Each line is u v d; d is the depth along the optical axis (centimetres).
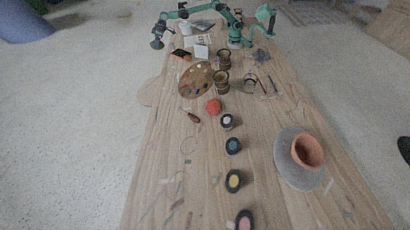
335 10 405.0
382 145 133.3
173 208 42.9
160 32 70.2
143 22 247.3
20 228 77.9
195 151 54.5
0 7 156.0
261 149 57.4
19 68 152.4
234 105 70.8
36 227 78.7
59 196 88.0
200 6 76.5
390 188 109.4
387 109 165.1
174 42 103.2
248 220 38.6
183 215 42.1
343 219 45.1
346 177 53.5
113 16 251.2
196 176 49.0
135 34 219.2
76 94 137.8
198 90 74.3
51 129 114.0
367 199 49.4
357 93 178.5
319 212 45.7
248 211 39.9
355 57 238.1
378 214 46.9
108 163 102.2
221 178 49.4
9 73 146.7
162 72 81.4
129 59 179.3
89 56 175.7
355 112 157.2
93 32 211.7
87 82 148.8
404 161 125.0
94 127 118.3
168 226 40.3
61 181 92.9
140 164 49.8
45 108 125.2
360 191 50.9
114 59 176.6
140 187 45.5
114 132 117.2
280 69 94.0
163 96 70.2
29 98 130.1
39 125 115.1
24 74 147.7
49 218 81.4
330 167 55.4
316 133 64.8
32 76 147.0
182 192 45.8
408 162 123.4
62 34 200.8
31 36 181.4
